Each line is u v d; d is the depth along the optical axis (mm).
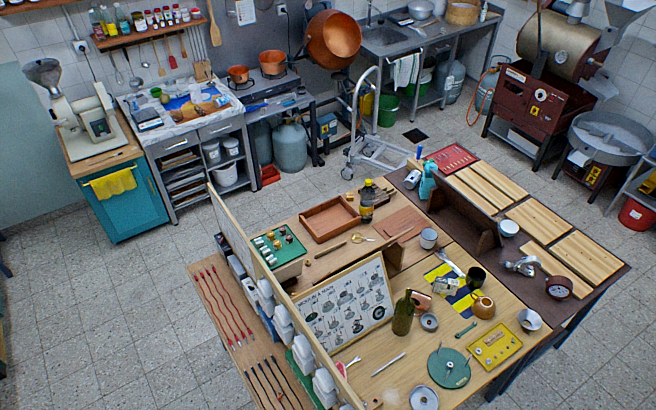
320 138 3833
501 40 4381
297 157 3805
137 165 2981
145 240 3404
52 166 3304
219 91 3283
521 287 2072
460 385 1733
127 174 2910
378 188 2506
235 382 2621
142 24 2874
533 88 3605
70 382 2624
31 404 2537
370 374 1781
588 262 2152
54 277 3162
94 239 3414
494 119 4540
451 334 1904
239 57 3607
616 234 3429
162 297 3040
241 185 3651
